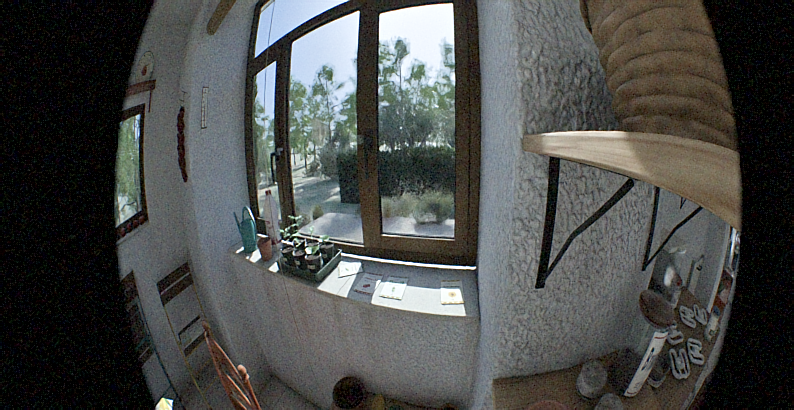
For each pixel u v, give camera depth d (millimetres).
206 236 623
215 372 684
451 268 804
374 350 690
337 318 691
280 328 820
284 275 688
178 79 432
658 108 60
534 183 265
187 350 371
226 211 796
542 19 215
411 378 688
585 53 209
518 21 223
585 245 265
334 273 750
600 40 115
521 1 215
